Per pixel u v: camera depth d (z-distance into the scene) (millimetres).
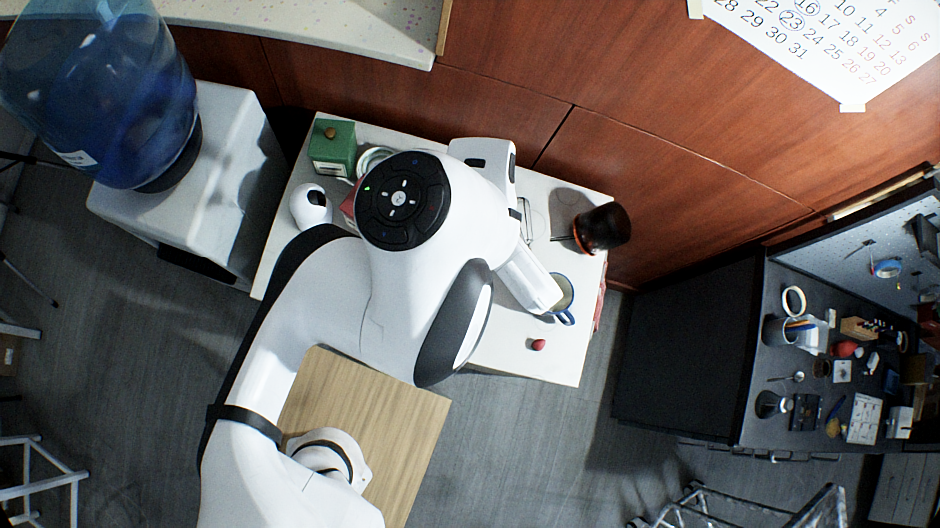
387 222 314
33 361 1403
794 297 1029
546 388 1750
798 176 766
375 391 951
